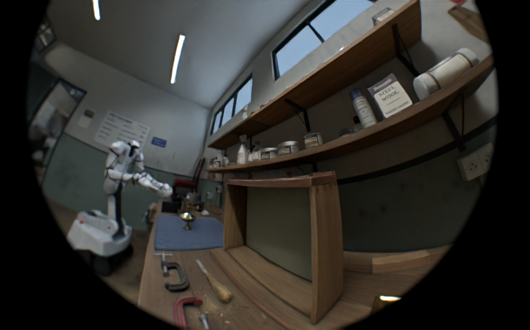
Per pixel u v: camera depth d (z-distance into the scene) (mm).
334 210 204
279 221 323
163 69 1960
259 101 1256
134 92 1938
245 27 1469
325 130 586
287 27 1378
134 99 1896
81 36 882
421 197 160
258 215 407
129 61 1672
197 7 1186
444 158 143
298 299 88
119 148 730
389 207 230
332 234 165
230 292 108
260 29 1497
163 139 2035
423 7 236
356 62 431
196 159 2302
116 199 591
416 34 258
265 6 1241
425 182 170
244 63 1974
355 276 113
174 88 2424
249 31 1519
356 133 288
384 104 289
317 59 801
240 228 412
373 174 330
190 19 1302
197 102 2877
